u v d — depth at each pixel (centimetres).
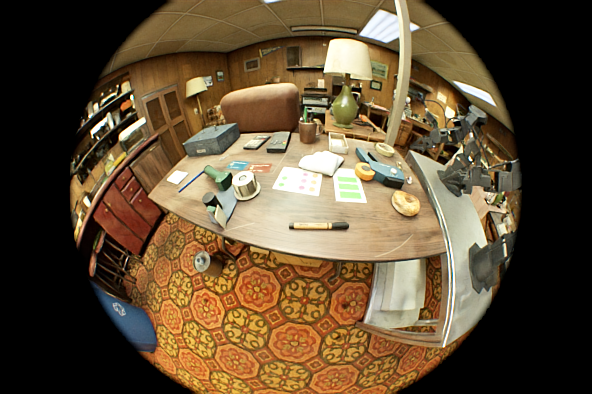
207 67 144.6
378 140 71.2
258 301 65.1
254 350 36.1
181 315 41.4
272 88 56.8
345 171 41.6
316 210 31.1
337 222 27.6
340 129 77.4
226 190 36.3
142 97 56.3
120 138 40.7
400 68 33.0
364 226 27.0
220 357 24.2
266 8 43.2
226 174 35.7
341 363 25.8
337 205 31.9
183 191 37.4
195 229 103.9
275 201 33.5
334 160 40.1
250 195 33.8
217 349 29.5
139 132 63.1
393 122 54.8
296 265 85.2
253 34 110.7
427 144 29.4
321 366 26.2
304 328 51.2
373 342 33.6
